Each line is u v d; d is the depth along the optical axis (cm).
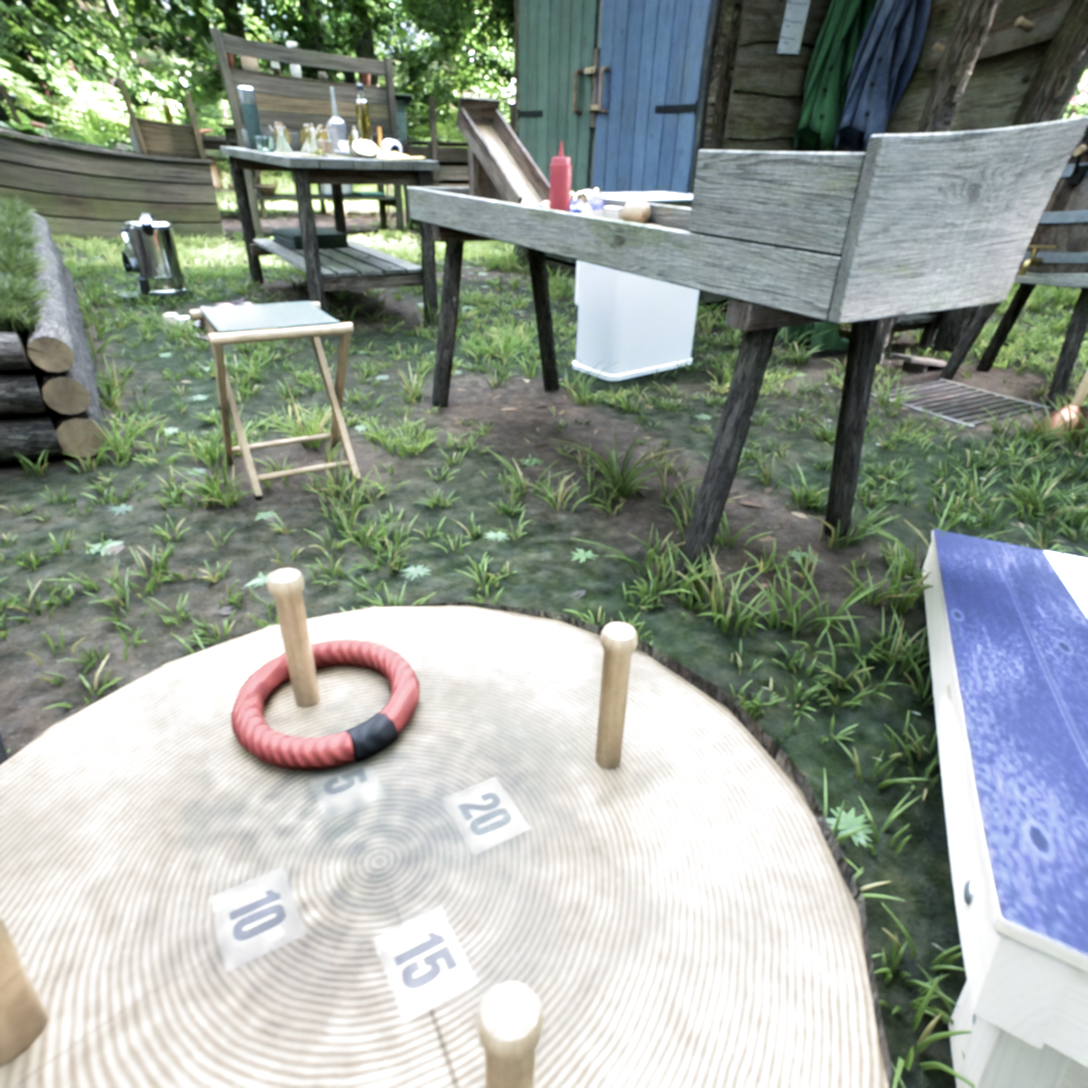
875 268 111.3
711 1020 36.6
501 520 181.2
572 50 443.6
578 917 41.1
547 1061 34.7
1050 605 123.0
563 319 377.2
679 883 43.2
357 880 42.8
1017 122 308.8
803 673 131.3
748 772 51.1
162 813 46.6
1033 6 313.8
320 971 38.1
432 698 56.8
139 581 151.8
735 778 50.5
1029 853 64.1
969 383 303.3
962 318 342.5
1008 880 60.7
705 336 367.8
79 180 575.5
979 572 135.7
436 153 682.8
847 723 120.1
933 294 121.4
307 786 48.8
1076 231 255.9
